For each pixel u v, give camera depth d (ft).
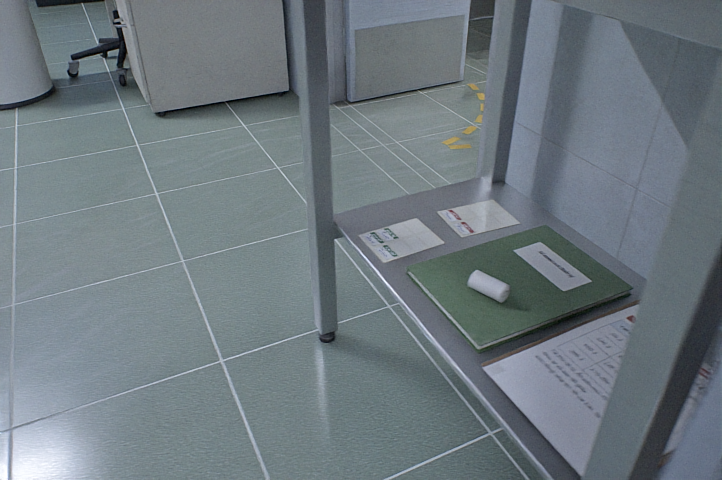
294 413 3.700
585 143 3.649
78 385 3.906
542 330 2.883
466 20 8.324
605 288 3.067
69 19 12.210
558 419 2.424
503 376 2.619
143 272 4.938
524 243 3.417
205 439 3.543
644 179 3.313
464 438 3.535
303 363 4.057
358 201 5.893
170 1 7.131
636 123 3.268
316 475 3.335
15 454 3.466
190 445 3.509
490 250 3.361
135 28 7.116
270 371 3.997
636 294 3.107
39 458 3.442
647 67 3.116
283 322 4.407
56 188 6.165
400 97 8.304
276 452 3.464
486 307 2.949
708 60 2.804
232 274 4.905
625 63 3.236
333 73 7.901
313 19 2.978
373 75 8.051
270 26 7.809
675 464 0.716
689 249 1.237
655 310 1.361
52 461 3.424
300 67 3.152
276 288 4.746
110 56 10.033
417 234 3.595
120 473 3.355
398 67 8.175
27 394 3.845
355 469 3.366
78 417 3.687
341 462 3.404
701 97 2.883
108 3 10.166
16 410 3.736
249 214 5.701
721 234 1.163
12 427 3.631
